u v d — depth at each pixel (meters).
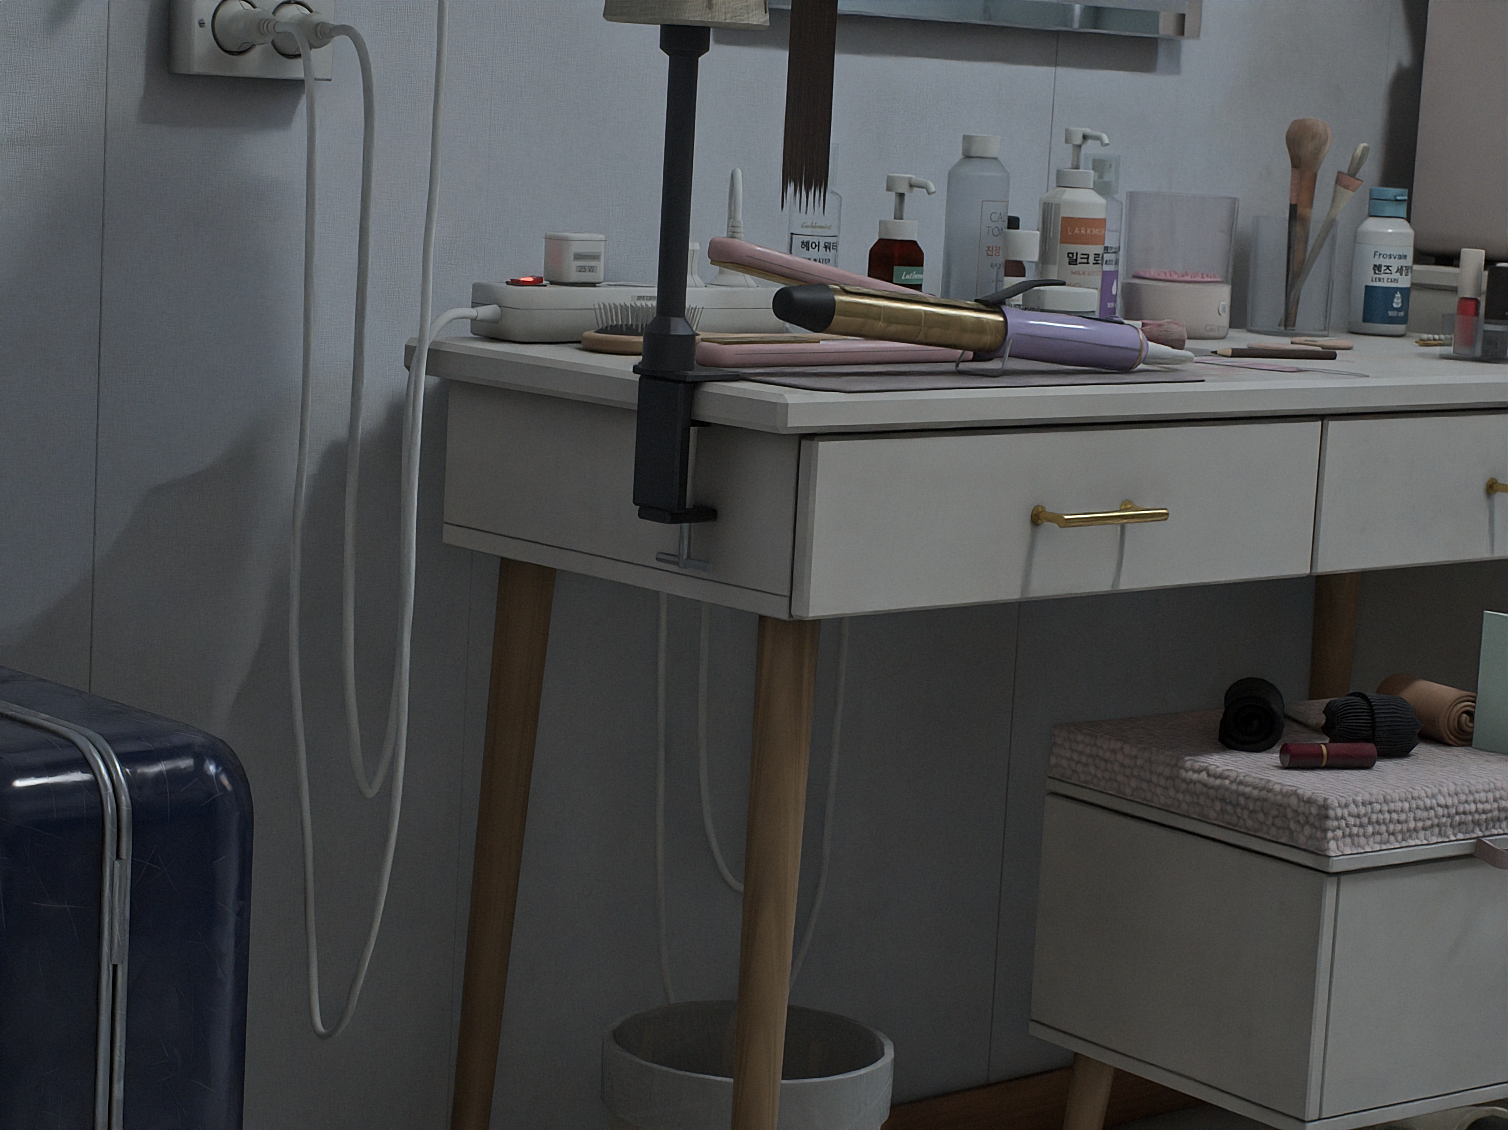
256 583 2.423
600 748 2.664
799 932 2.842
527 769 2.460
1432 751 2.630
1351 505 2.540
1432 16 3.120
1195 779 2.534
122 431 2.331
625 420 2.294
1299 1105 2.465
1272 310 3.146
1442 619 3.143
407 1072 2.579
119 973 1.939
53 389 2.290
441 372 2.385
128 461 2.338
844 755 2.849
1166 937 2.567
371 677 2.504
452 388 2.433
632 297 2.470
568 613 2.623
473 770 2.581
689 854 2.745
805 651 2.235
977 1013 3.006
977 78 2.843
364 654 2.497
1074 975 2.650
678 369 2.183
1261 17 3.077
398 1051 2.570
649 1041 2.520
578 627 2.632
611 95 2.580
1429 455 2.596
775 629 2.232
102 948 1.931
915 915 2.935
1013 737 2.988
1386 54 3.206
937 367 2.375
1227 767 2.519
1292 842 2.459
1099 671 3.053
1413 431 2.578
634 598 2.666
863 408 2.175
